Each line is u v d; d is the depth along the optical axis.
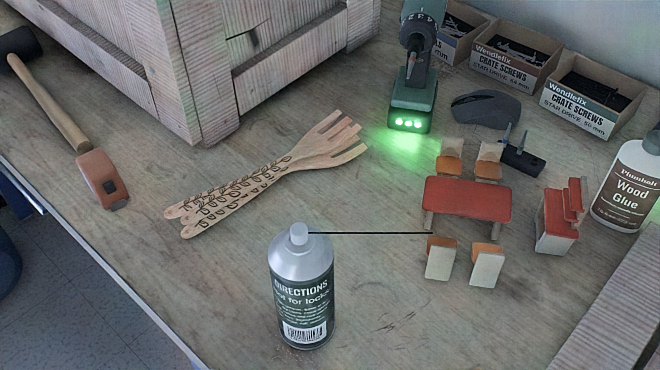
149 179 0.846
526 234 0.773
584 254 0.751
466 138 0.889
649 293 0.692
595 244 0.761
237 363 0.664
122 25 0.833
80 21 0.940
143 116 0.933
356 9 0.975
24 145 0.895
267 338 0.683
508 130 0.826
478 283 0.718
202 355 0.671
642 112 0.920
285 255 0.560
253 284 0.730
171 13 0.703
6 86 0.987
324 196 0.820
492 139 0.887
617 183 0.723
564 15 1.004
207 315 0.704
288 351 0.672
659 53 0.927
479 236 0.772
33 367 1.612
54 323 1.698
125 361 1.619
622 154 0.702
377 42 1.049
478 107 0.892
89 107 0.949
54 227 1.923
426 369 0.656
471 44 0.995
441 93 0.957
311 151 0.842
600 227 0.778
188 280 0.736
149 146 0.889
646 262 0.719
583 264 0.741
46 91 0.927
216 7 0.749
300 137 0.897
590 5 0.962
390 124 0.894
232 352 0.673
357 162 0.861
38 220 1.943
